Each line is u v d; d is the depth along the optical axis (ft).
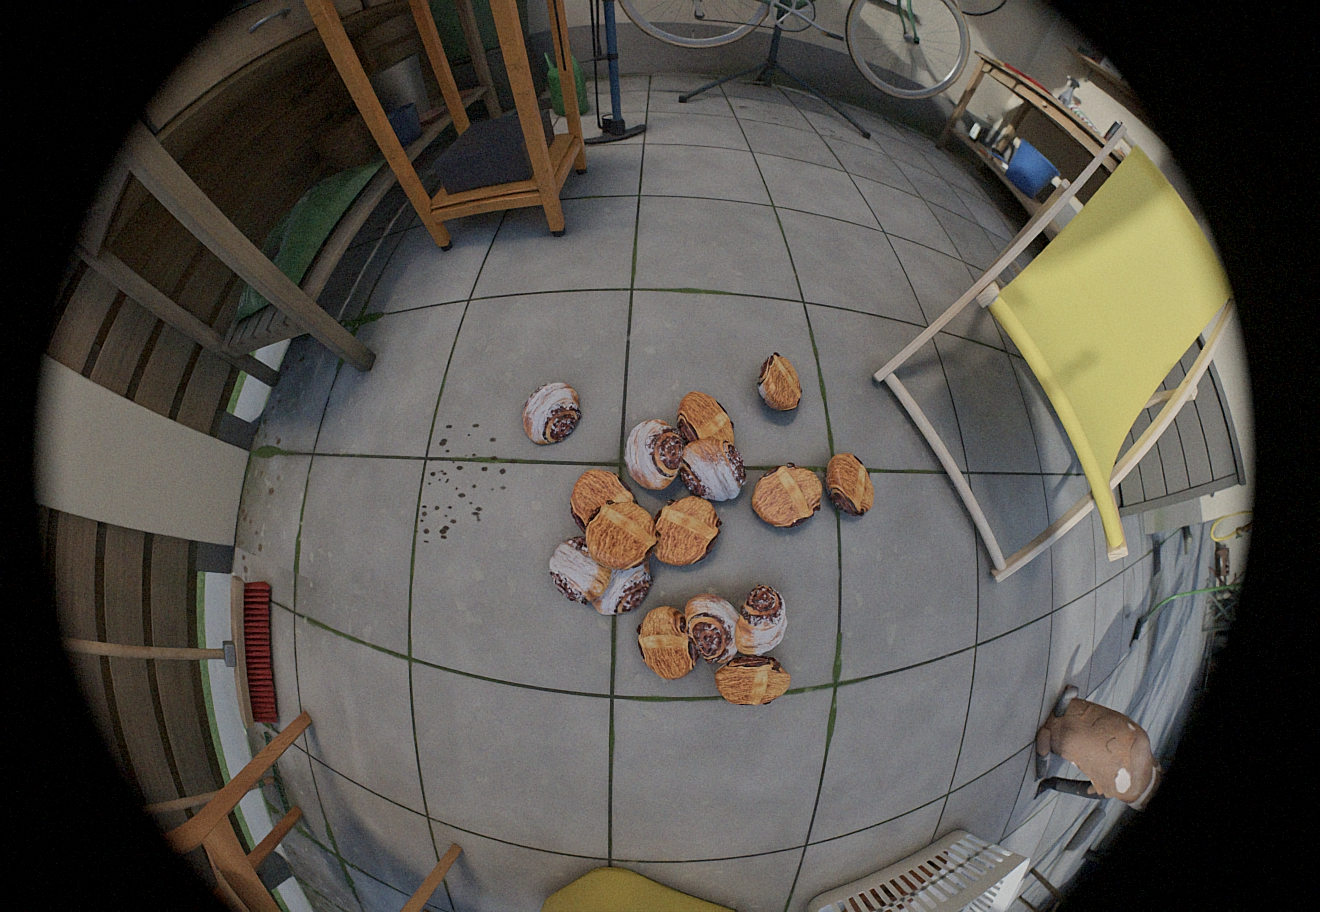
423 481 1.920
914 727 1.400
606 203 2.608
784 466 1.750
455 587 1.742
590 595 1.525
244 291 1.401
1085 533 1.636
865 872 1.021
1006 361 2.159
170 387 1.056
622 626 1.688
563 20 1.213
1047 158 1.977
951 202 2.977
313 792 1.161
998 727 1.272
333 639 1.608
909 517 1.802
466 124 2.065
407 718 1.488
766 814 1.309
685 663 1.435
